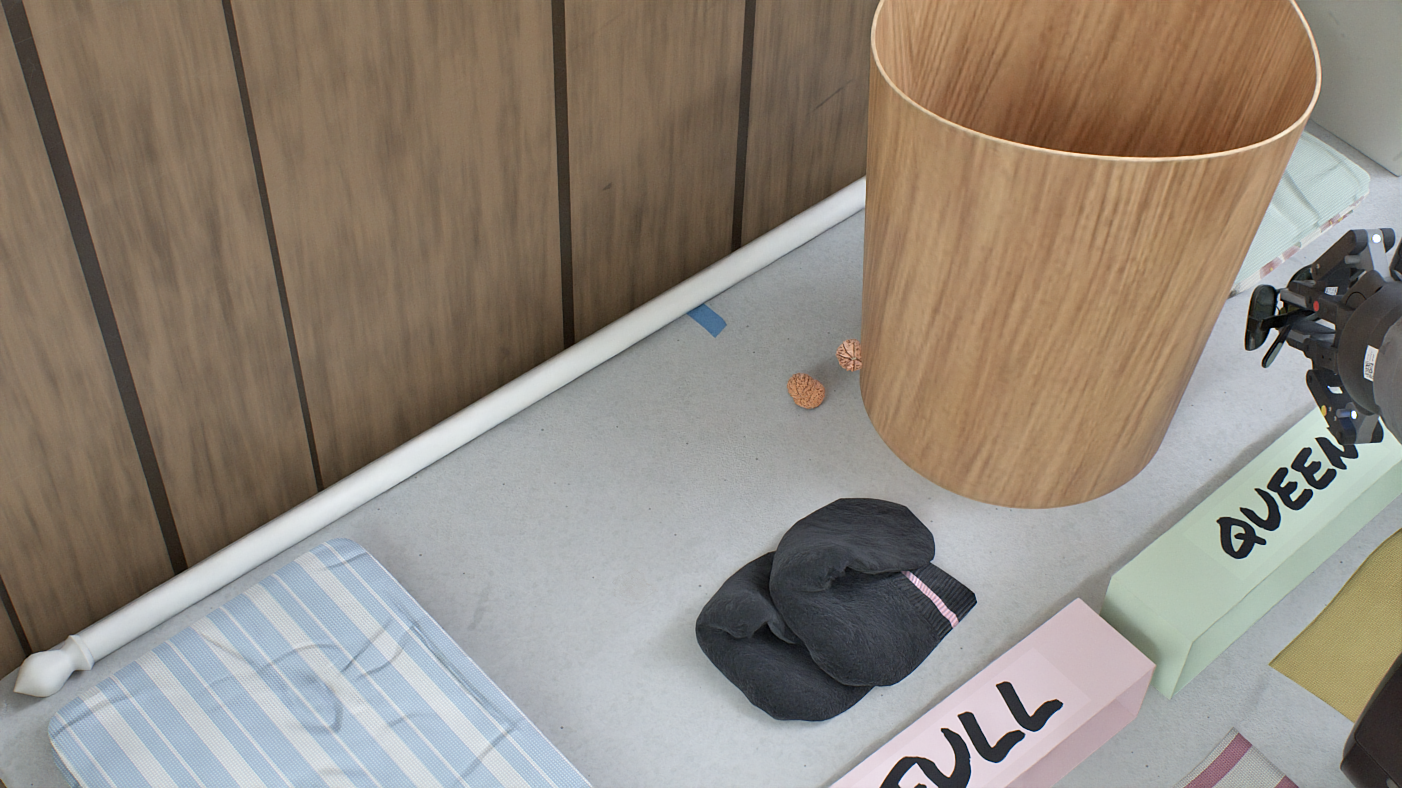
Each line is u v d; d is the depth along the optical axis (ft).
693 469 4.144
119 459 3.668
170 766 3.497
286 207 3.552
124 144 3.209
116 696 3.587
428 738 3.550
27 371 3.375
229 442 3.851
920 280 3.714
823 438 4.211
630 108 4.052
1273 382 4.359
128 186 3.270
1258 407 4.309
